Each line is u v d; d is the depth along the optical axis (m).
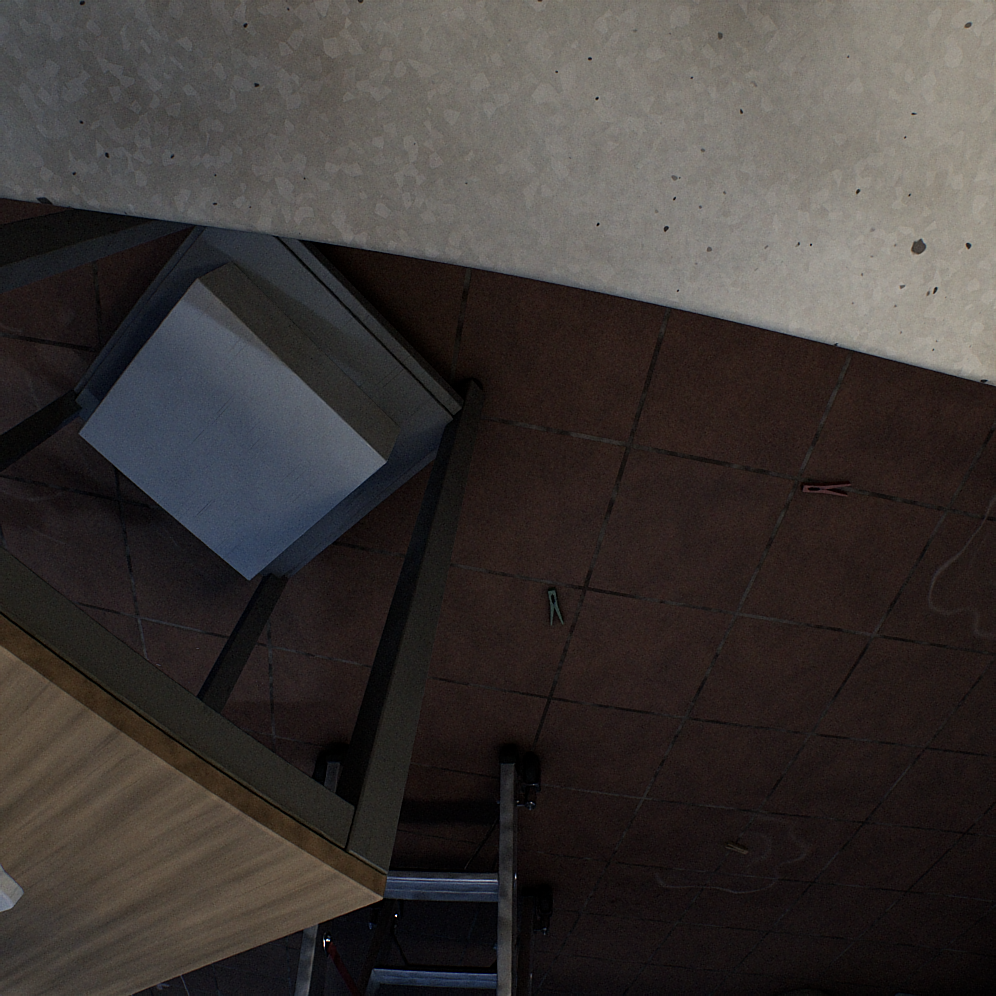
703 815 1.573
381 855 0.380
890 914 1.794
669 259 0.179
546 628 1.291
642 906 1.816
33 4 0.154
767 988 2.075
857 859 1.653
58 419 0.896
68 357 1.066
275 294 0.843
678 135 0.163
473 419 0.927
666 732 1.423
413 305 0.993
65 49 0.159
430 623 0.565
